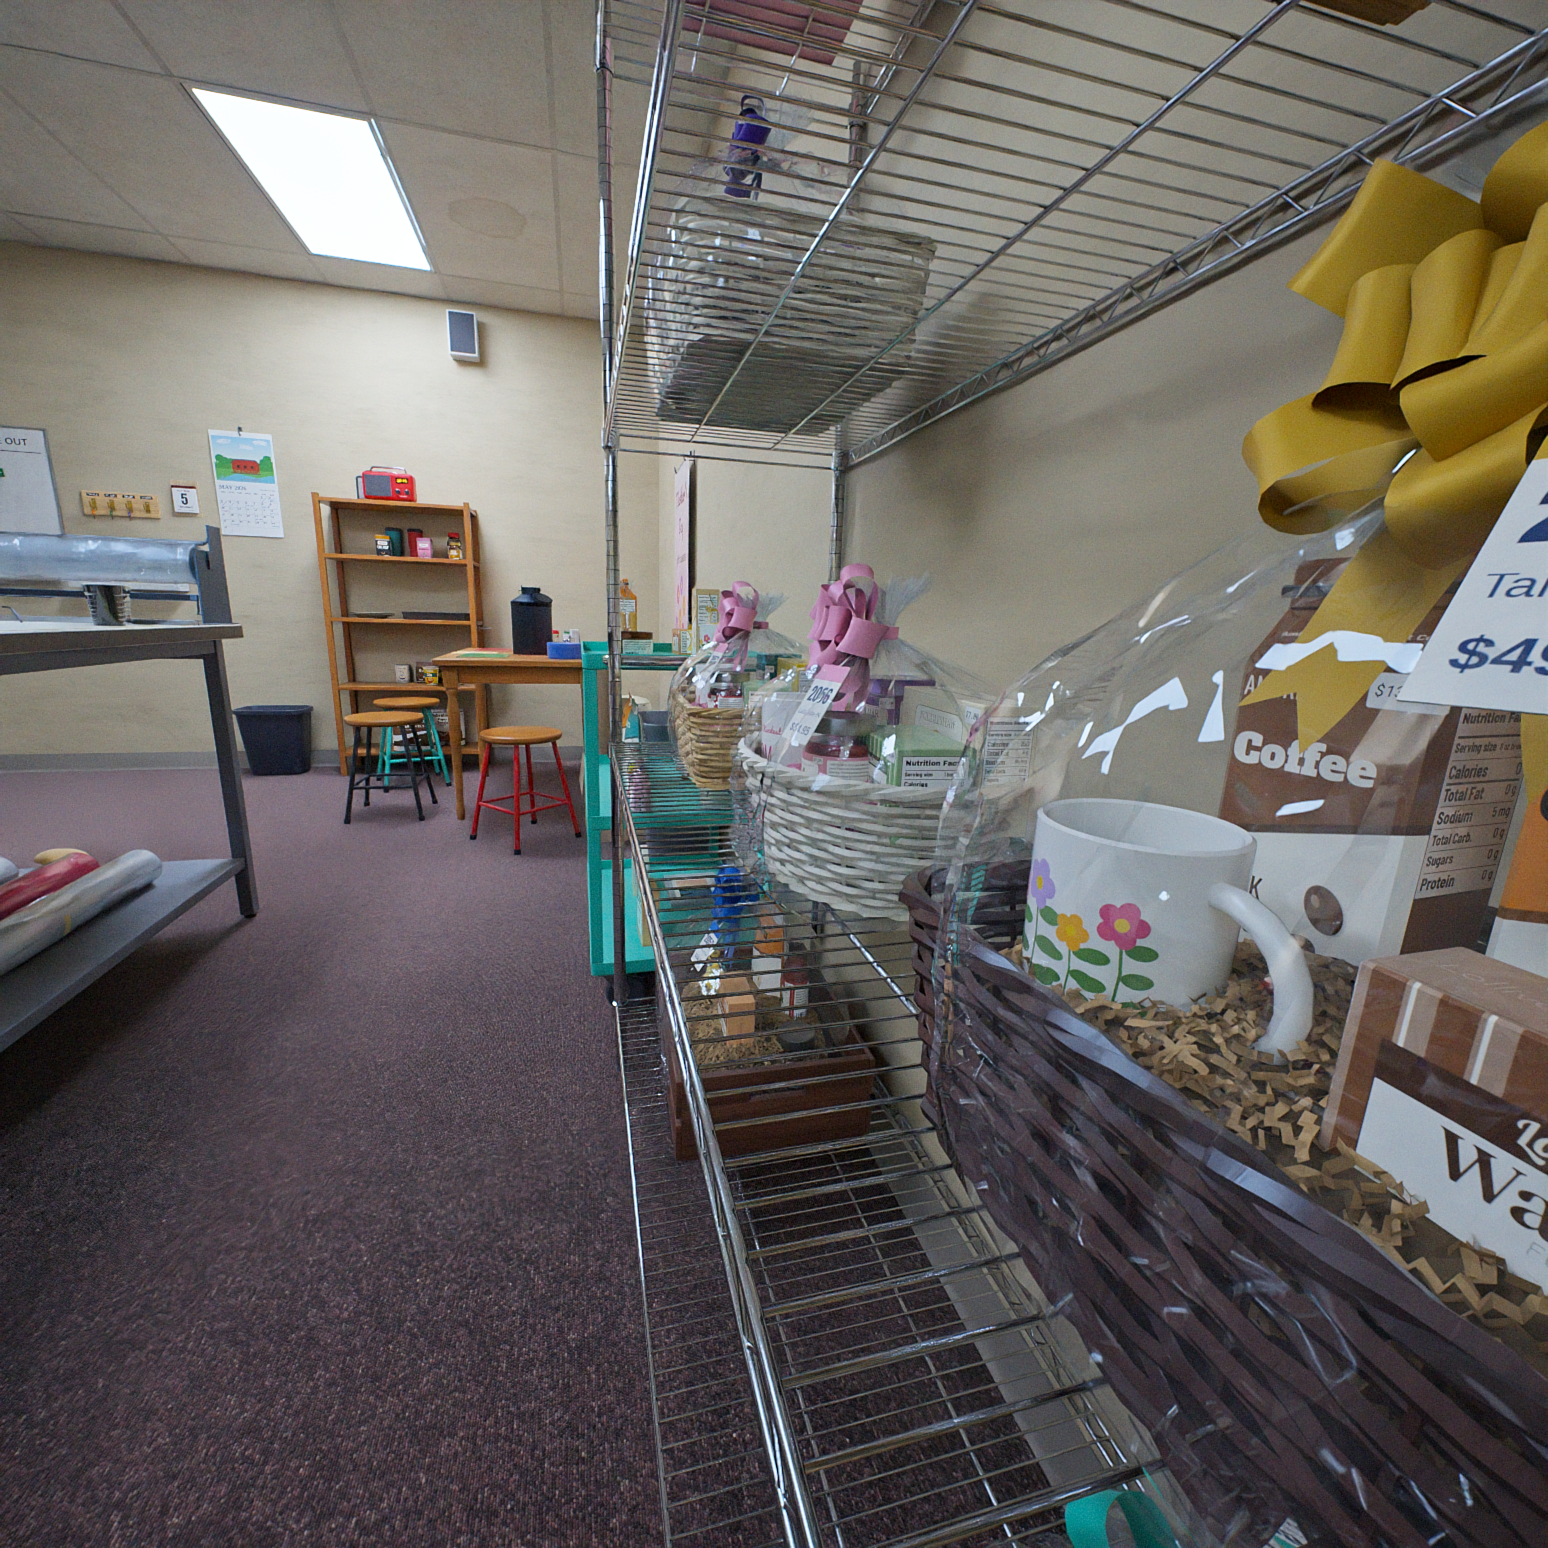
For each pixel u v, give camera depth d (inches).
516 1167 48.79
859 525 51.32
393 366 155.12
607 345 47.04
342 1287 39.80
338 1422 33.21
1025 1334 34.08
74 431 143.88
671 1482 31.31
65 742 155.36
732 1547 29.18
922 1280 10.40
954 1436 33.43
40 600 148.65
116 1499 30.11
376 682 166.17
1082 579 28.79
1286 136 20.14
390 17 81.28
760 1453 32.50
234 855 84.12
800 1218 45.35
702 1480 31.41
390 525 161.78
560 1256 42.14
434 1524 29.61
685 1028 16.67
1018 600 33.02
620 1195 46.71
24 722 152.67
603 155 44.61
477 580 167.86
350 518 159.49
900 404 44.36
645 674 183.96
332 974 73.60
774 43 43.02
